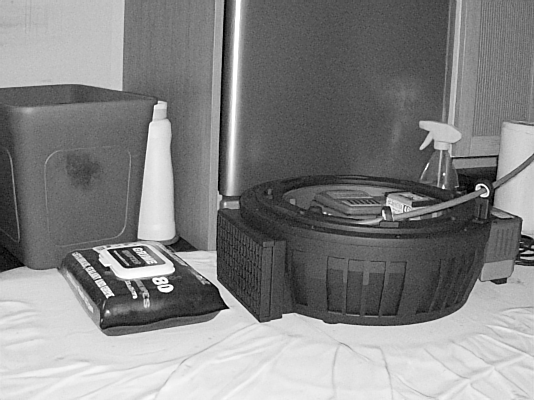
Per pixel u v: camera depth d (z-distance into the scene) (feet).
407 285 3.476
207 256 4.562
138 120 4.323
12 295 3.766
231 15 4.373
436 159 5.455
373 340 3.473
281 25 4.516
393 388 2.958
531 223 5.414
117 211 4.440
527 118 5.877
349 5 4.723
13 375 2.859
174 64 4.936
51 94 5.292
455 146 5.528
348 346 3.372
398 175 5.303
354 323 3.604
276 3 4.458
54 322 3.469
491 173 8.096
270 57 4.538
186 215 4.953
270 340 3.401
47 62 5.724
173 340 3.369
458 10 5.308
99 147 4.215
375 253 3.420
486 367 3.144
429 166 5.436
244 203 3.938
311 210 3.943
